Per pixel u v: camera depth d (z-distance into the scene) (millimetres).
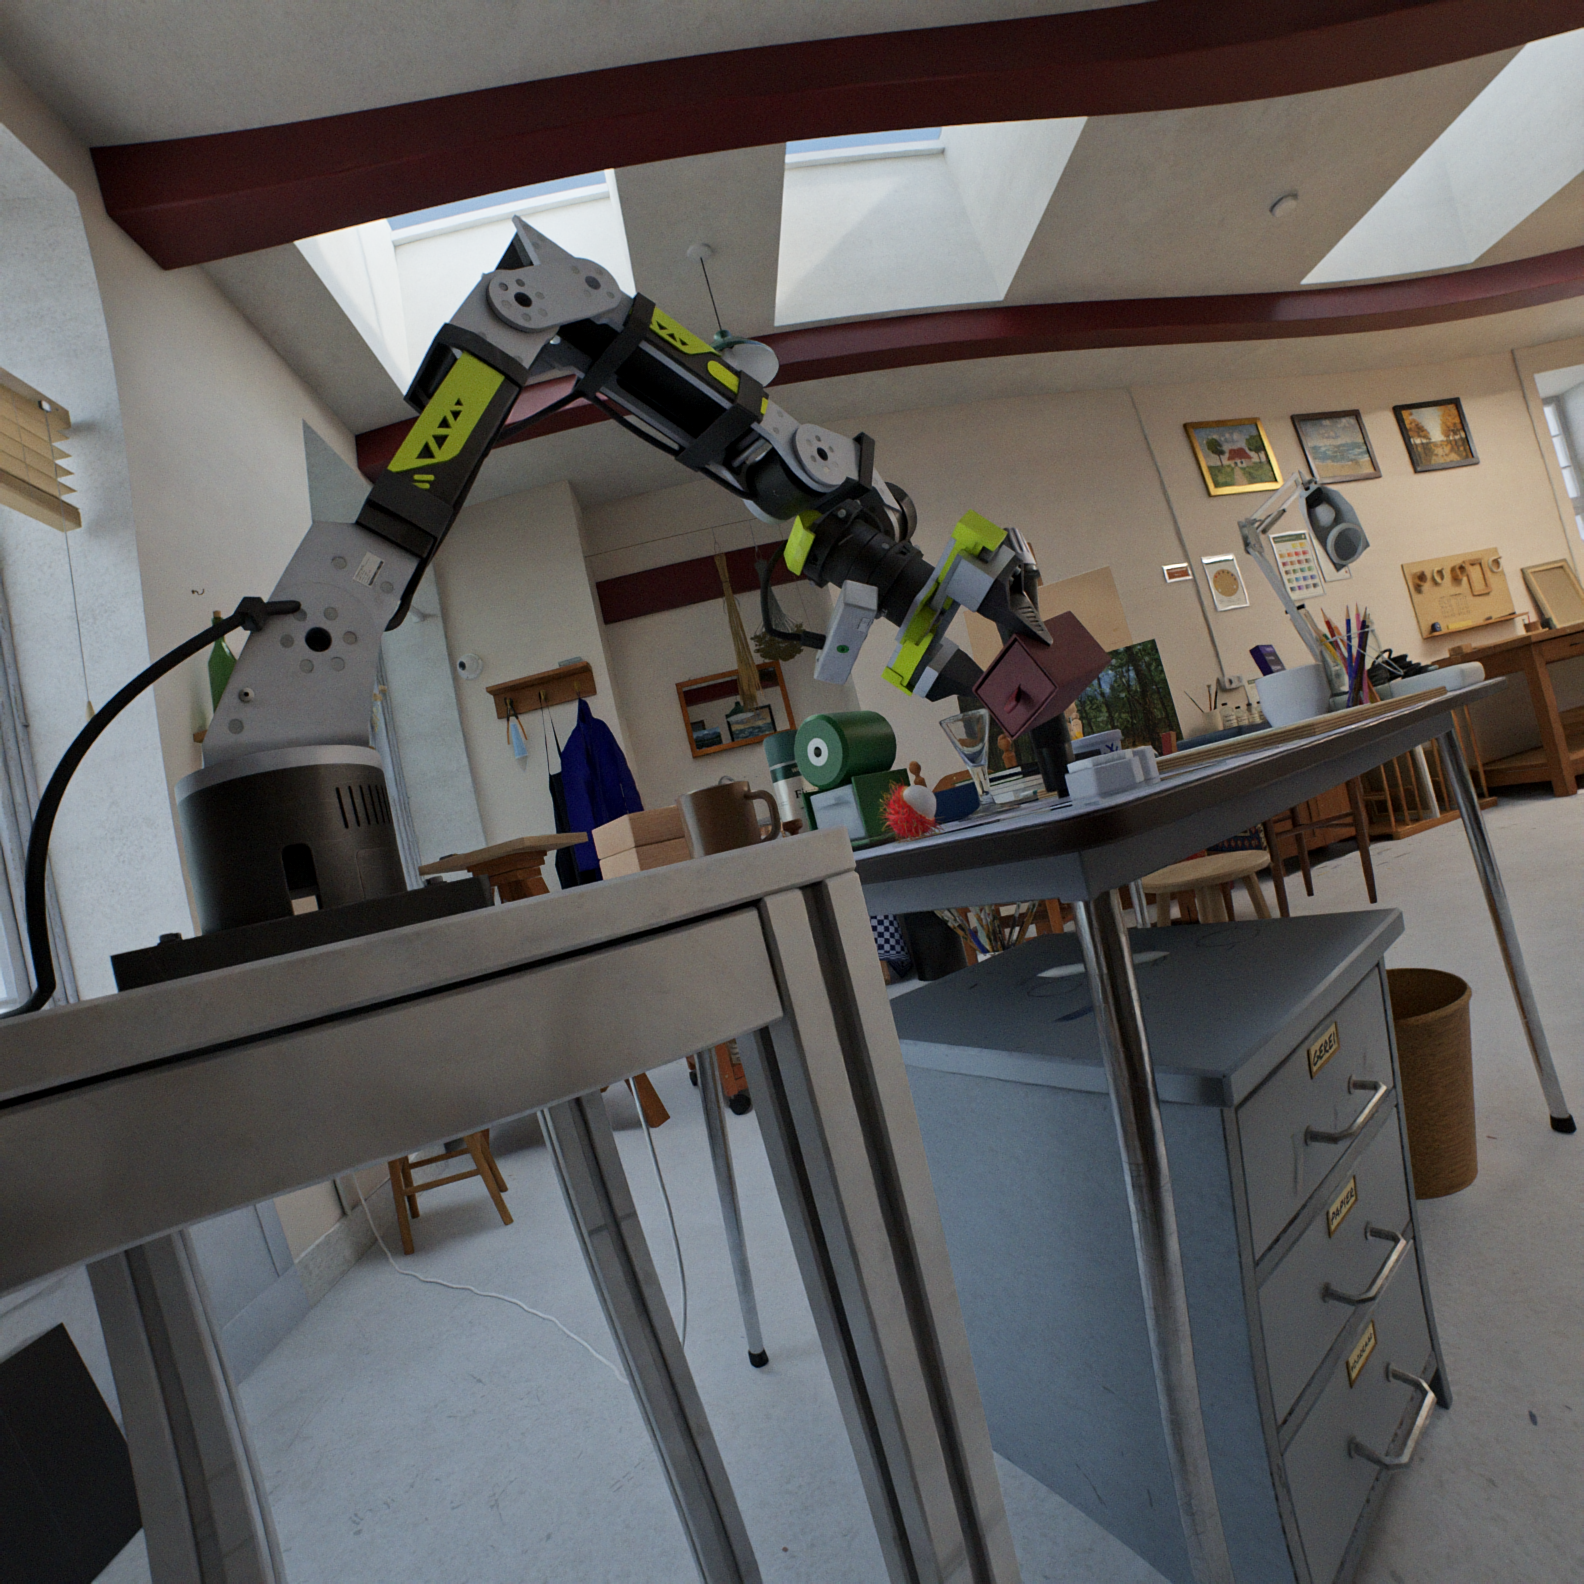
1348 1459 519
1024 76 1746
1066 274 2877
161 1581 329
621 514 4138
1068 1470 647
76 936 1401
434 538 349
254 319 2082
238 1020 148
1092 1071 534
